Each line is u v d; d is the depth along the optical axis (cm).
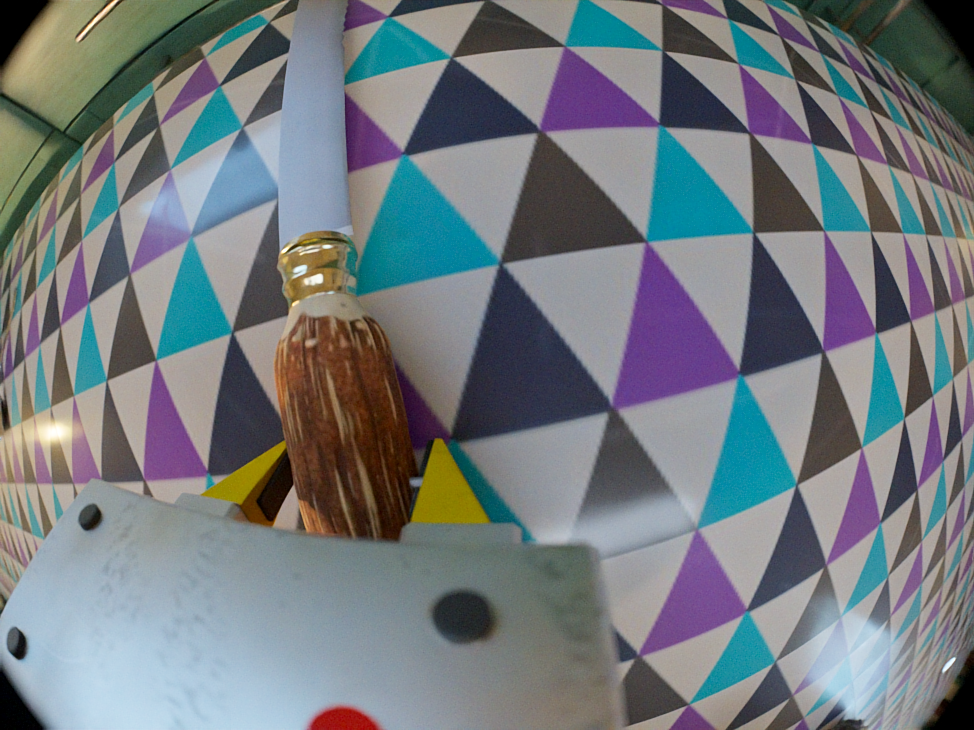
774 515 9.8
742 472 10.0
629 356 10.3
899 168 10.3
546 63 10.9
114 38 10.2
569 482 10.2
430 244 10.6
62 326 11.2
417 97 10.9
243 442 10.5
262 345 10.6
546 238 10.5
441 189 10.7
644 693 9.6
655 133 10.6
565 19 11.0
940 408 9.5
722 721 9.2
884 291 10.0
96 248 11.3
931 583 8.7
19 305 11.7
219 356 10.7
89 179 11.7
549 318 10.4
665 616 9.8
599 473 10.1
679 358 10.2
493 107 10.8
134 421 10.7
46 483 10.8
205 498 6.7
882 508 9.5
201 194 11.1
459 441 10.3
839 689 8.8
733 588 9.7
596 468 10.2
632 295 10.4
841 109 10.5
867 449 9.8
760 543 9.8
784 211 10.4
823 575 9.5
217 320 10.7
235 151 11.1
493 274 10.5
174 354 10.7
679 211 10.5
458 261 10.6
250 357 10.6
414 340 10.5
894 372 9.8
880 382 9.9
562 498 10.1
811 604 9.5
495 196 10.6
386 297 10.6
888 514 9.5
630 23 11.0
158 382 10.7
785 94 10.6
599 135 10.7
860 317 10.0
